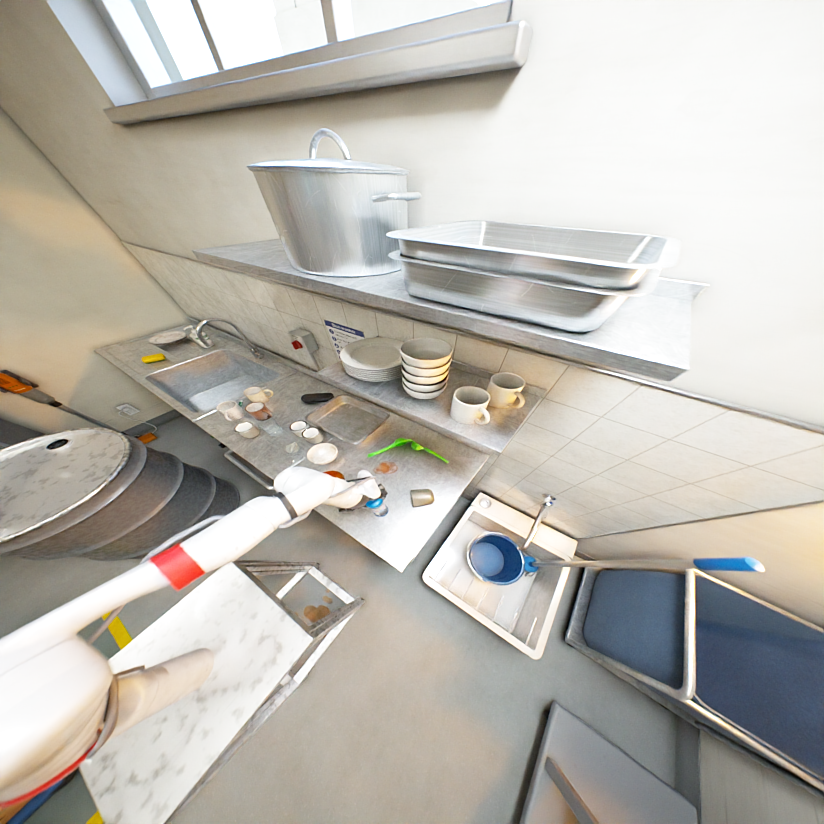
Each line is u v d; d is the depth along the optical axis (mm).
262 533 353
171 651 617
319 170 326
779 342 378
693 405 504
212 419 1181
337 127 467
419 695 1072
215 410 1228
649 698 1077
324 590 1338
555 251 410
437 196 467
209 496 1439
